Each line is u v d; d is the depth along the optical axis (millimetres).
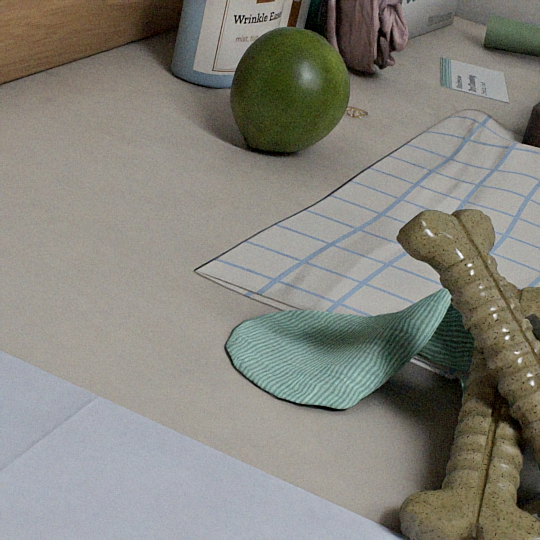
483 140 826
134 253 590
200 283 577
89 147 695
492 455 447
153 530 411
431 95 931
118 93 785
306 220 665
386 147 803
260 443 470
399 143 816
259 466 457
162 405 479
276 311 568
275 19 845
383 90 915
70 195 633
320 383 504
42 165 659
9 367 479
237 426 477
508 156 809
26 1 741
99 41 840
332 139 794
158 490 430
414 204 719
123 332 522
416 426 505
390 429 499
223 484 442
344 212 686
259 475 451
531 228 725
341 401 499
